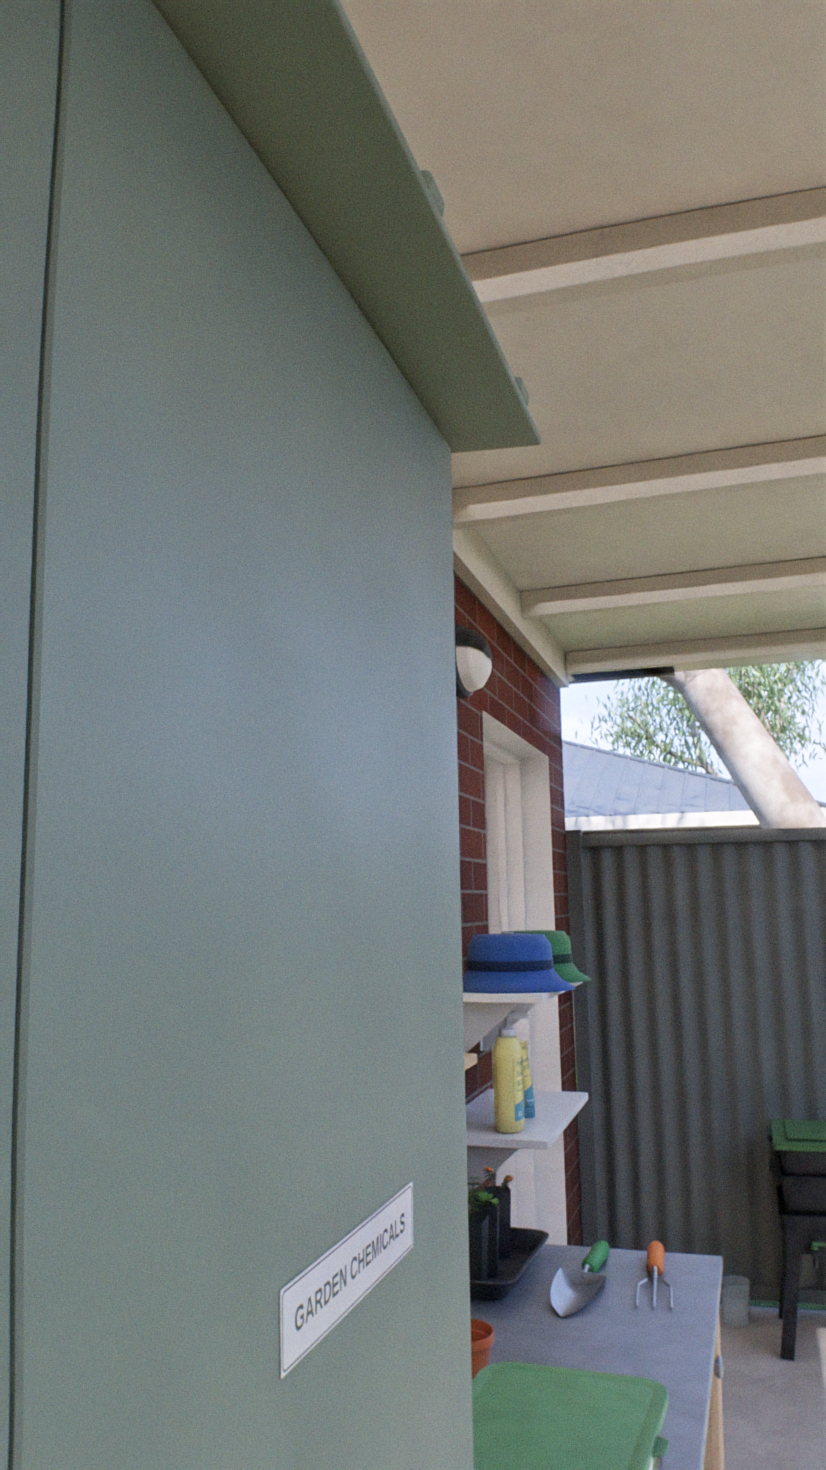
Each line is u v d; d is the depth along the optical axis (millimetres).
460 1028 685
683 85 1310
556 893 4004
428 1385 579
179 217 384
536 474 2510
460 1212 660
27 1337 269
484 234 1612
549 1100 2634
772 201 1522
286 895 438
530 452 2388
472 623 2951
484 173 1474
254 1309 390
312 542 488
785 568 3187
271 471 449
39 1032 283
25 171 296
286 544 459
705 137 1404
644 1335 1599
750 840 4038
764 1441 2862
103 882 315
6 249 287
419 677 642
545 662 3853
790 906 3998
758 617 3825
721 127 1385
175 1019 349
